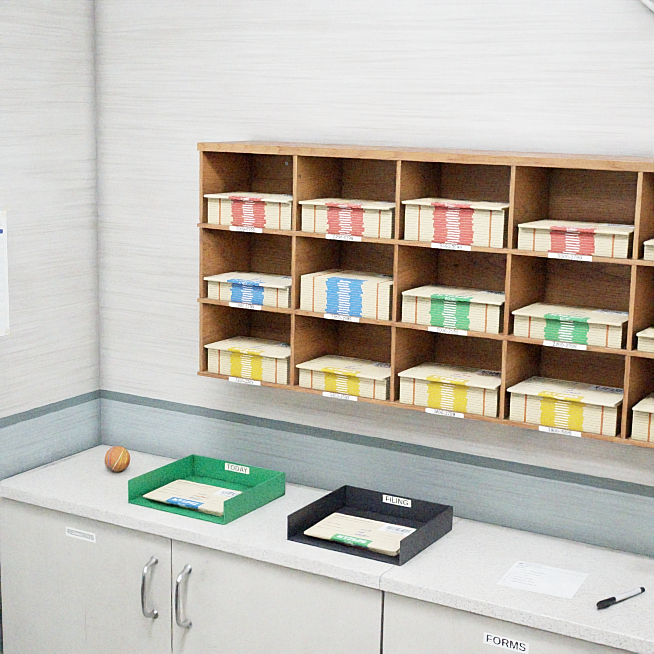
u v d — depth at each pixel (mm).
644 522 2505
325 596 2467
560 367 2532
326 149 2508
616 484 2524
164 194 3006
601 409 2298
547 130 2484
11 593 2938
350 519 2635
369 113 2685
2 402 2903
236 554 2550
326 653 2488
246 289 2672
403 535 2545
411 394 2501
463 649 2322
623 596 2275
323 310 2580
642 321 2294
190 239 2987
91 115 3063
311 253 2645
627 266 2427
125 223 3083
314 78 2742
